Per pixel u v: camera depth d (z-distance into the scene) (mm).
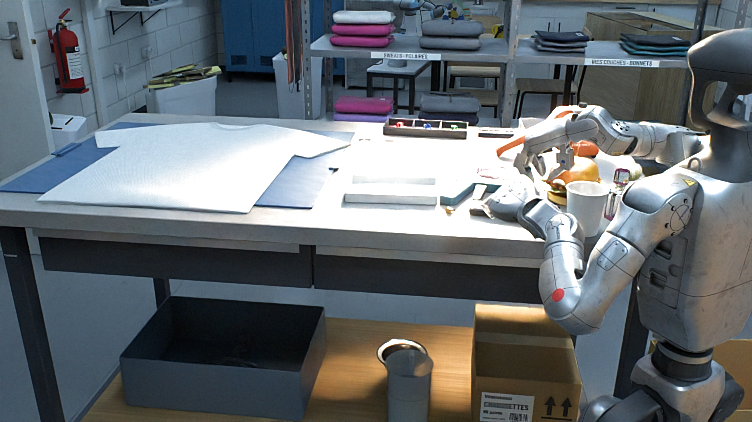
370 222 1366
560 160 1289
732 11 5653
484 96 4400
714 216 948
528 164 1306
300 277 1457
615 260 931
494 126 3317
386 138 1916
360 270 1433
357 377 2006
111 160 1682
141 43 5502
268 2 6469
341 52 2942
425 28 2920
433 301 2855
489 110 5893
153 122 2048
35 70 2851
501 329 1887
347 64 6479
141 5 4959
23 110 2928
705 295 1000
